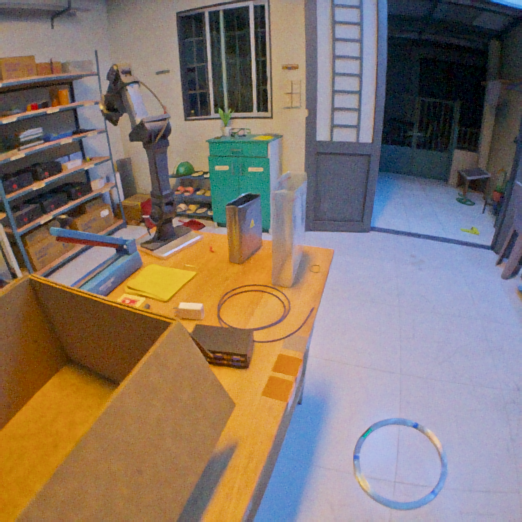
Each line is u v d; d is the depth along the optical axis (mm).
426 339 1635
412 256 2481
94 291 745
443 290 2034
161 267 880
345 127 2426
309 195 2764
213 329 614
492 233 2861
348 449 1126
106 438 243
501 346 1497
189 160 3278
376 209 3463
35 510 165
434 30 3399
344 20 1947
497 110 3591
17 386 457
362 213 2812
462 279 2138
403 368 1473
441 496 872
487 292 1967
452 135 4151
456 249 2564
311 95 2297
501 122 3487
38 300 495
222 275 864
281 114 2680
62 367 562
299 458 1113
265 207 2776
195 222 3205
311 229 2941
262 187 2686
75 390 515
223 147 2619
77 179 2966
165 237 1016
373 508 891
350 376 1466
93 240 742
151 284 814
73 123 2735
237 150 2554
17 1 1660
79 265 2570
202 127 3022
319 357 1594
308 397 1378
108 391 518
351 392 1381
